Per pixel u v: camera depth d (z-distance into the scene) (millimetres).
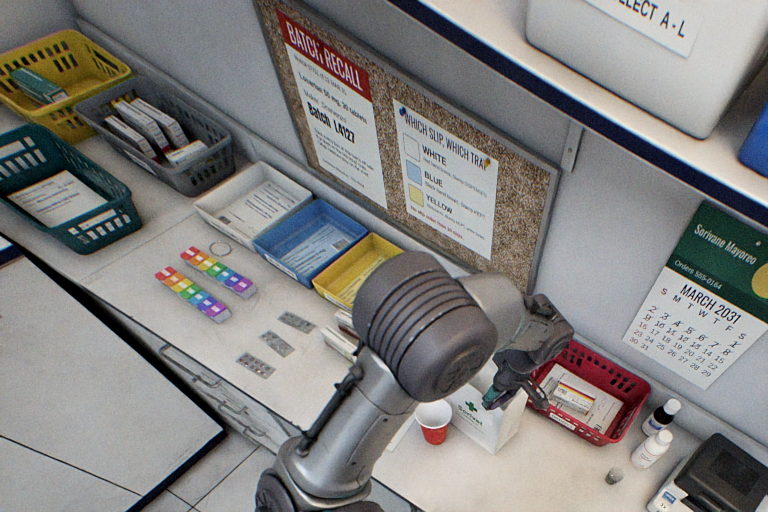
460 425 974
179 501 1724
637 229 753
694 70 400
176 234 1067
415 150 862
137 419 1393
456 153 817
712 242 700
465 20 451
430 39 708
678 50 395
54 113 1051
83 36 1123
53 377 1141
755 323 767
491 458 975
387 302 270
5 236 1010
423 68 747
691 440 1063
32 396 1130
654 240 752
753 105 469
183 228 1076
